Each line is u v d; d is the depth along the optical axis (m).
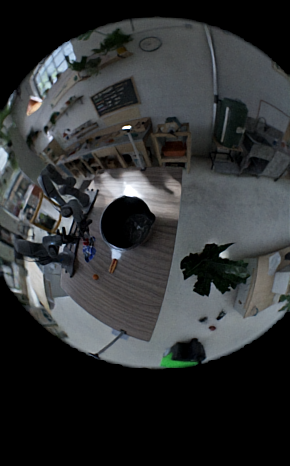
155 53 0.467
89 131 1.929
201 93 1.019
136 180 1.111
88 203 1.046
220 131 1.266
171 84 0.992
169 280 1.077
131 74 0.842
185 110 1.384
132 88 1.093
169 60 0.581
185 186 1.862
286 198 1.077
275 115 0.580
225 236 1.242
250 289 0.443
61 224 1.946
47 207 2.573
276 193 1.256
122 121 1.731
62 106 1.110
